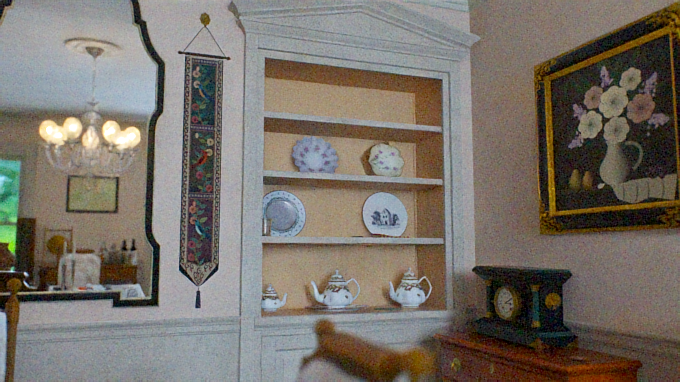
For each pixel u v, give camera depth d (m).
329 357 0.945
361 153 3.077
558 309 2.185
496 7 2.808
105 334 2.242
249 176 2.490
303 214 2.892
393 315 2.656
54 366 2.182
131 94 2.353
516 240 2.599
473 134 2.946
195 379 2.357
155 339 2.318
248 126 2.511
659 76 1.928
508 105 2.690
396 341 2.681
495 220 2.748
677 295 1.853
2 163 2.170
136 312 2.303
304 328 2.526
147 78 2.381
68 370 2.198
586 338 2.179
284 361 2.485
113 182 2.302
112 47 2.342
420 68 2.854
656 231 1.933
